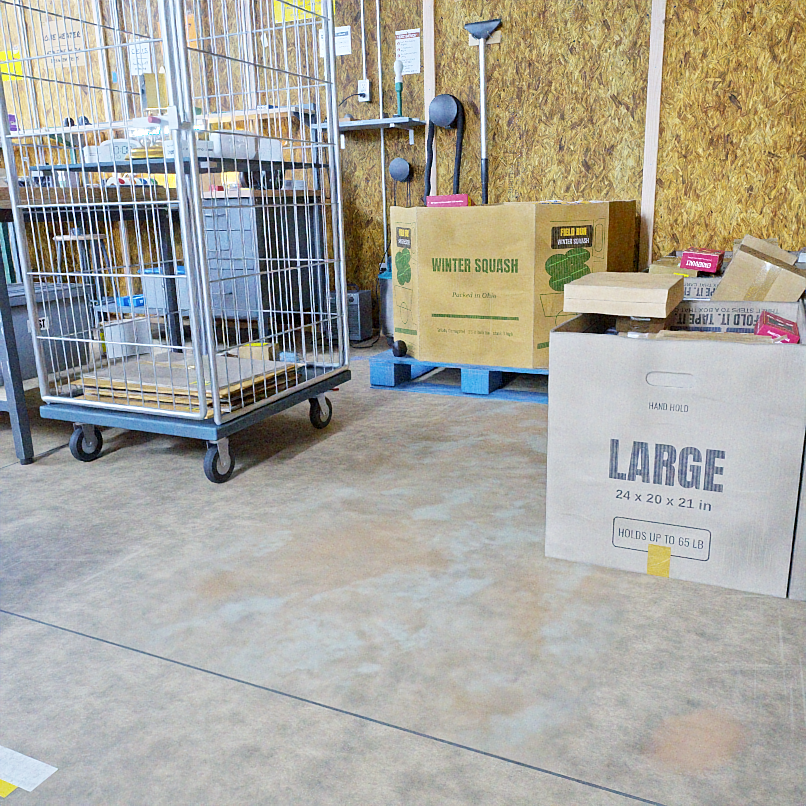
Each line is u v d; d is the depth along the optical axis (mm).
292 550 1854
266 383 2469
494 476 2309
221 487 2279
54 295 2734
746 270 2039
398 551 1834
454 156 4296
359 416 2990
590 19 3825
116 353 3044
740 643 1424
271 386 2517
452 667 1375
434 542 1877
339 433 2778
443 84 4222
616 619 1516
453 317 3193
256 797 1086
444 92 4231
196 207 2015
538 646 1432
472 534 1916
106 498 2218
